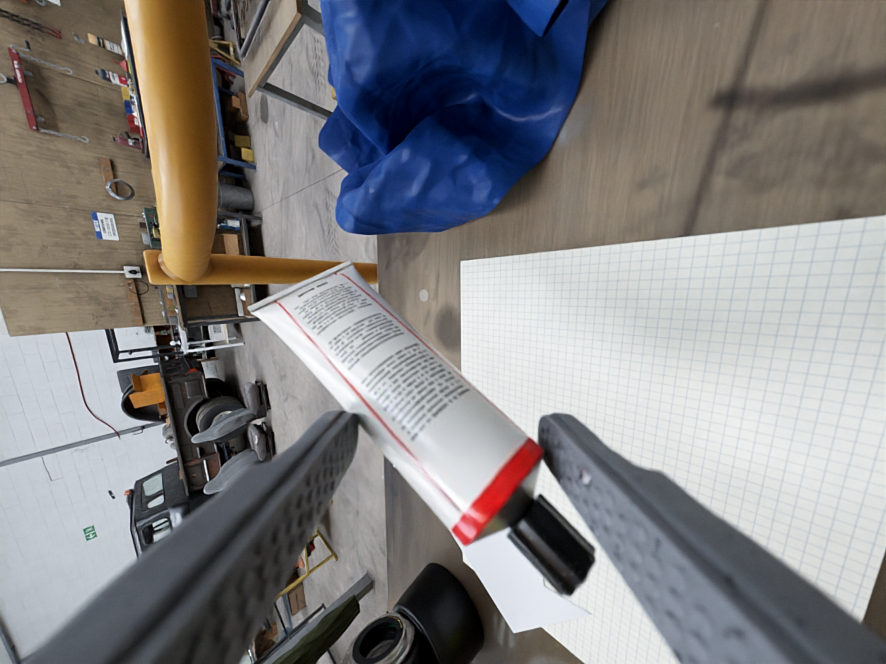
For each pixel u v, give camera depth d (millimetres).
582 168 157
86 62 2551
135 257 2966
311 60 1997
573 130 157
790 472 119
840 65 98
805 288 109
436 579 291
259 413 4171
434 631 253
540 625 223
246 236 3181
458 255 227
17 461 5711
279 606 6570
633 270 147
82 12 2494
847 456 109
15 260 2453
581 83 151
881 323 99
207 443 5417
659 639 165
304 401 3192
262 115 2783
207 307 3472
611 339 159
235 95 3051
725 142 119
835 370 107
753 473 127
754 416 124
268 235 3195
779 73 107
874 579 108
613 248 152
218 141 2965
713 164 122
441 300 248
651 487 55
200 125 397
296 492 56
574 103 155
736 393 127
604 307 159
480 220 208
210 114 404
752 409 124
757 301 119
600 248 156
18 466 5751
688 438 142
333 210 2098
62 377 5974
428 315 262
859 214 100
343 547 3024
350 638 3320
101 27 2579
